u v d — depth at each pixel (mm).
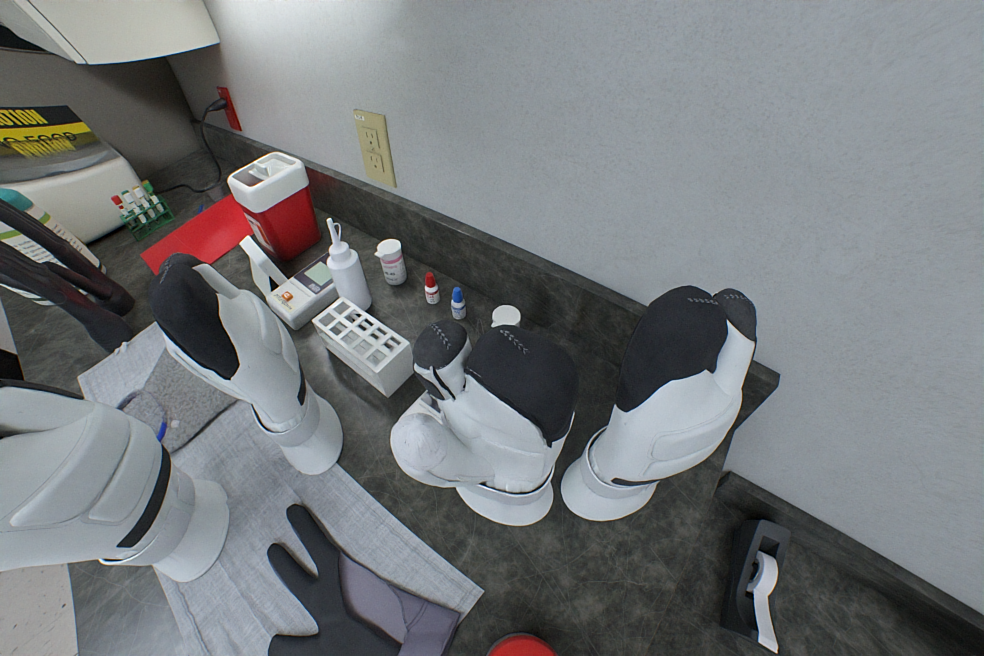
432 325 202
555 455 269
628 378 222
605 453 272
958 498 298
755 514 474
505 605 303
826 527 413
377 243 657
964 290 213
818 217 246
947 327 228
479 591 311
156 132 923
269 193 531
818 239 255
